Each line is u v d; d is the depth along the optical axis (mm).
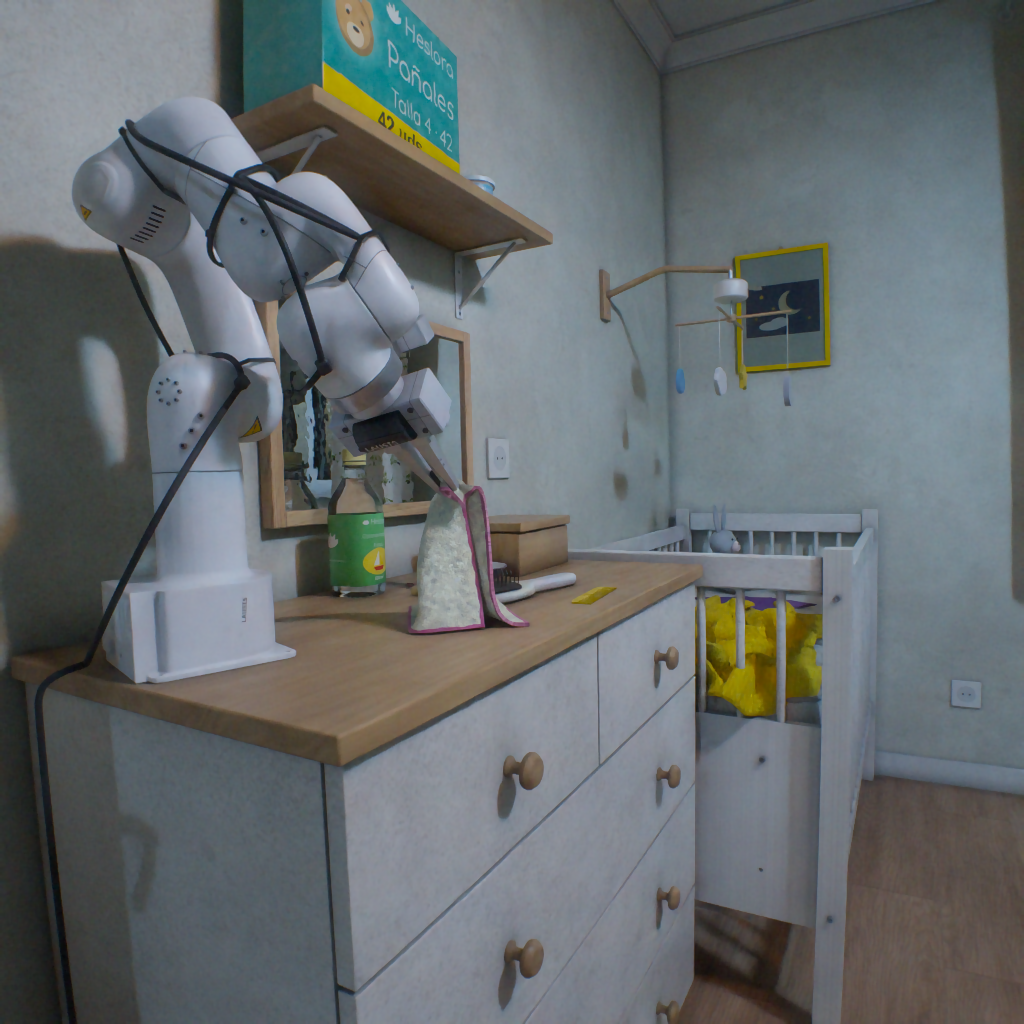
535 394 1644
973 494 2096
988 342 2052
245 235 589
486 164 1450
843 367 2259
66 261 718
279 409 735
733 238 2405
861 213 2201
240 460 650
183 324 843
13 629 676
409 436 665
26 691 672
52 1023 696
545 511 1691
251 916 520
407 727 507
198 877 550
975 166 2035
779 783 1222
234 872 526
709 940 1479
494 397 1483
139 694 553
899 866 1722
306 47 815
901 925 1490
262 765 501
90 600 745
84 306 736
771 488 2394
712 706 1294
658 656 1031
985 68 2000
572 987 789
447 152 1066
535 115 1641
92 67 734
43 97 690
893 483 2206
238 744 513
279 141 878
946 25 2041
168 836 567
